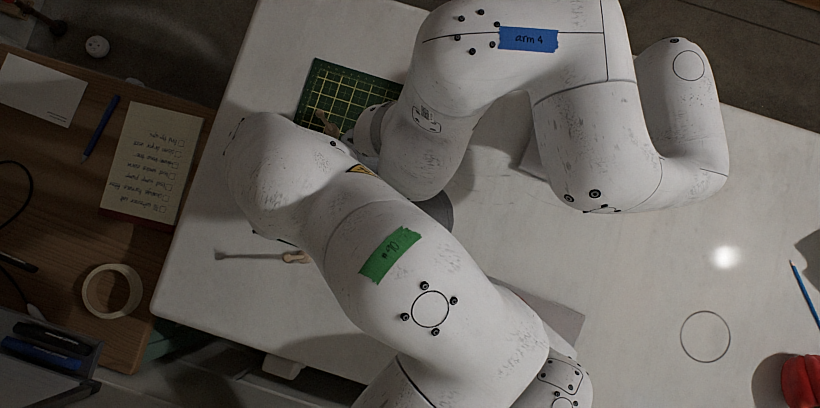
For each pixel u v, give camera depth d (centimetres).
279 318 74.9
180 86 165.5
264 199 32.9
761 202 76.4
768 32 167.4
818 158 76.9
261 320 74.8
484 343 27.6
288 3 78.6
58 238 85.7
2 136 87.0
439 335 26.1
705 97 46.9
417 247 25.4
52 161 86.7
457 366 27.7
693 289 75.3
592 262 75.6
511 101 77.5
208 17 167.3
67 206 86.1
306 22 78.4
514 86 35.7
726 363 74.5
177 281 75.2
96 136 86.2
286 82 77.6
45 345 76.8
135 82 93.5
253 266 75.4
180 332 101.6
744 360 74.5
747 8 168.1
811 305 74.8
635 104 33.9
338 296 27.3
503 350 28.6
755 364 74.5
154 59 166.2
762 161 76.9
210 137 77.2
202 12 167.4
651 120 49.1
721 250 75.8
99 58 166.1
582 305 75.1
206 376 96.5
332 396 108.0
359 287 25.3
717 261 75.7
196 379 93.4
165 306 74.9
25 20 155.0
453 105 36.5
